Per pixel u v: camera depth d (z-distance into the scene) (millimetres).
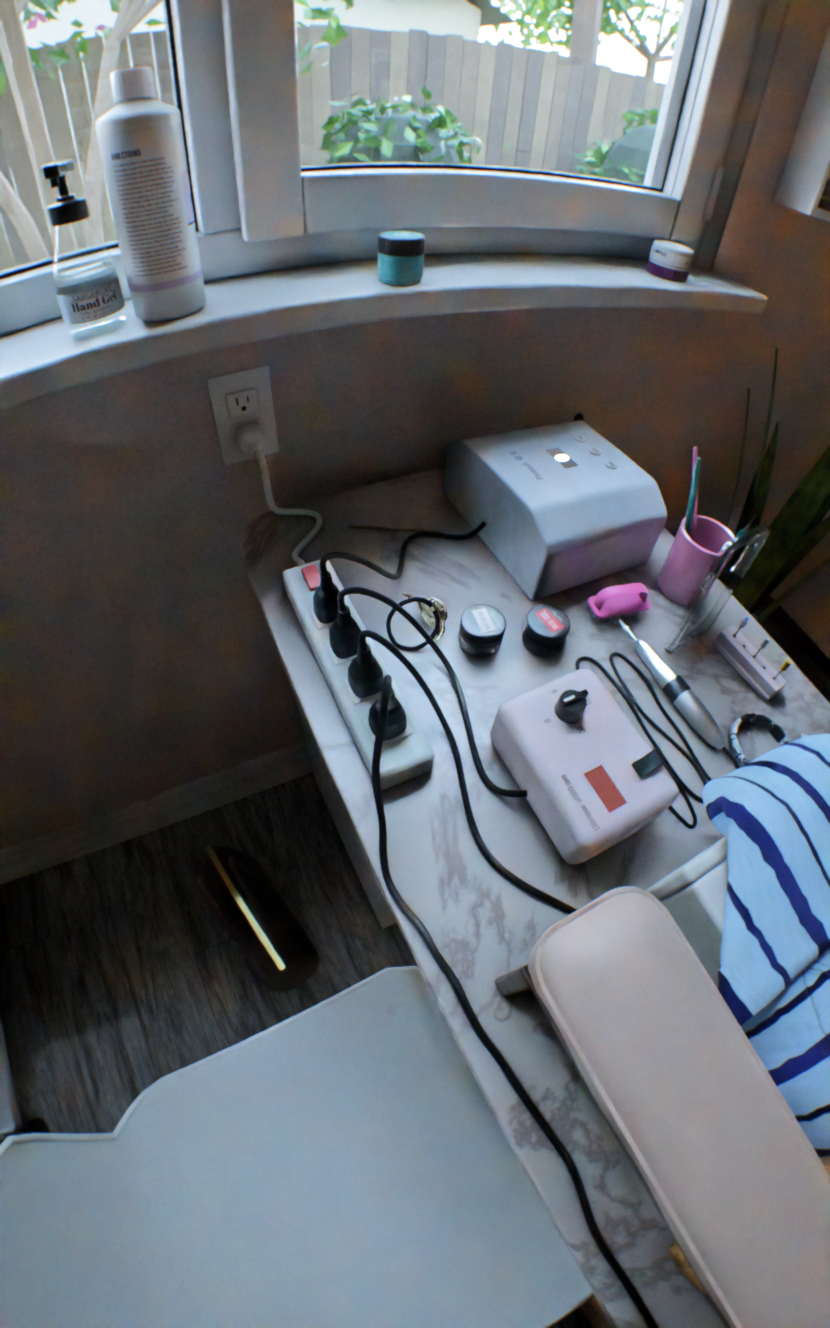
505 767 470
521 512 543
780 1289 146
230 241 448
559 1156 289
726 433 998
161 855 1130
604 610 560
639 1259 242
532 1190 475
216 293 447
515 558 586
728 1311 150
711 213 582
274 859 1147
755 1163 185
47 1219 309
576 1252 249
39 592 613
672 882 358
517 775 444
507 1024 346
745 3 354
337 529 643
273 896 1008
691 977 248
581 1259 245
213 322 403
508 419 752
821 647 1450
